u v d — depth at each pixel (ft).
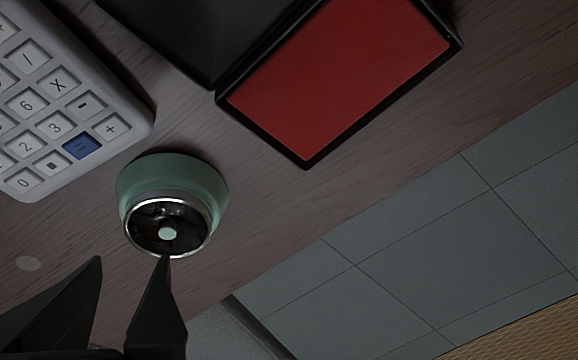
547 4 0.957
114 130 1.014
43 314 0.734
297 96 0.990
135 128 1.025
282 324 5.571
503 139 4.197
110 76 0.977
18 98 0.958
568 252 5.036
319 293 5.285
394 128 1.102
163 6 0.914
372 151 1.137
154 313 0.717
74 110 0.980
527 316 5.603
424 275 5.175
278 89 0.979
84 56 0.938
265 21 0.936
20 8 0.865
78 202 1.190
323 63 0.950
